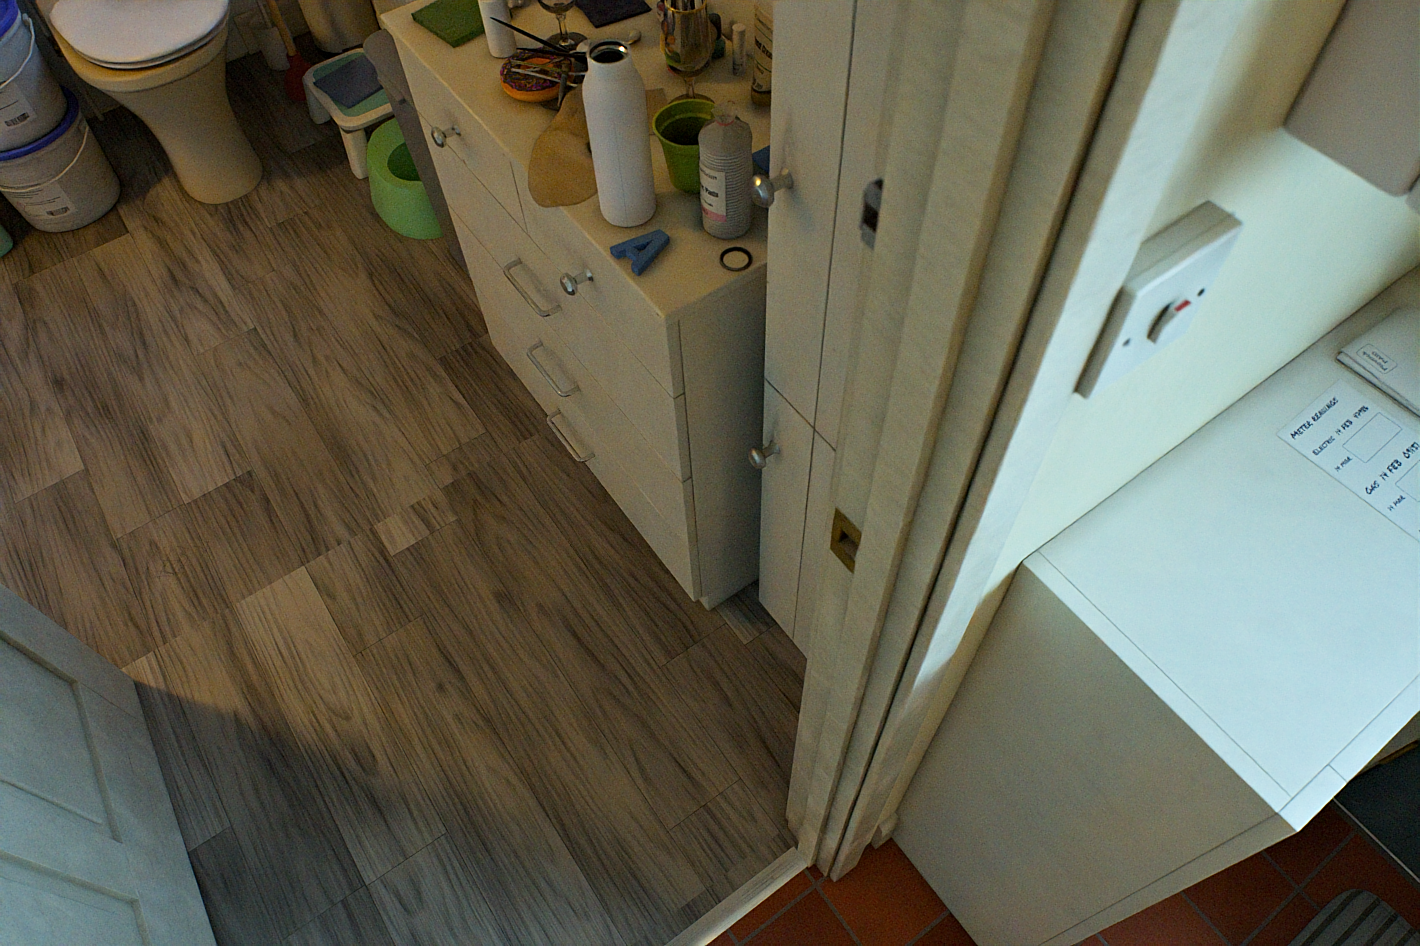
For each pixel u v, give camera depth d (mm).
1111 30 337
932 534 647
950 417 555
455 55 1421
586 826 1629
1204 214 495
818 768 1184
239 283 2370
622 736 1713
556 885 1578
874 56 747
